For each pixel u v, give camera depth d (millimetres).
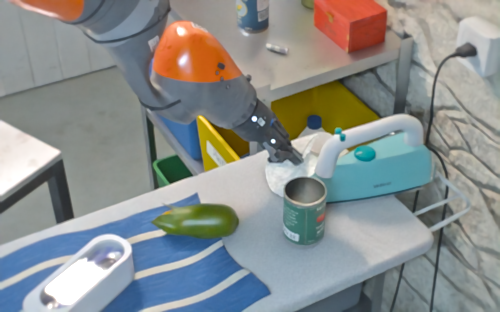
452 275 2041
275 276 1445
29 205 2894
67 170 3037
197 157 2279
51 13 1208
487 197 1817
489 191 1804
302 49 1860
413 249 1496
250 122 1512
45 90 3433
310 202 1520
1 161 1635
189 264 1468
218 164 2081
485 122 1741
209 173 1659
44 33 3315
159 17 1305
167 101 1416
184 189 1622
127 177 3004
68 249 1498
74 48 3415
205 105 1440
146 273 1452
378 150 1589
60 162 1663
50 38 3340
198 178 1647
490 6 1615
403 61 1887
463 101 1784
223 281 1436
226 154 2007
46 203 2901
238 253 1488
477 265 1933
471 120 1780
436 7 1763
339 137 1516
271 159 1543
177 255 1485
